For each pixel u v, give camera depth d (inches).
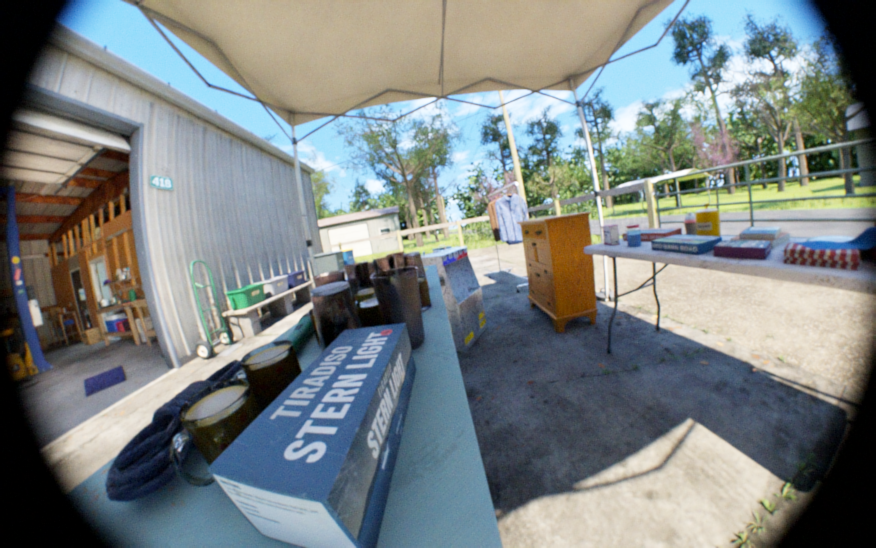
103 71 35.07
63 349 75.69
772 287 42.50
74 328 101.78
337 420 5.88
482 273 174.23
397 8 45.24
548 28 54.85
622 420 30.00
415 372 13.34
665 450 21.33
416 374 13.24
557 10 47.43
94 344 94.52
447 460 7.04
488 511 4.86
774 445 11.35
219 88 34.25
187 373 64.60
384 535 4.36
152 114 64.24
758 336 30.39
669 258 30.32
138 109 56.23
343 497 3.82
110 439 23.29
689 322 48.38
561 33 55.18
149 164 66.02
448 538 4.19
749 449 13.60
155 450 4.65
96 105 36.32
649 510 14.78
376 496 5.10
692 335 42.88
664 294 69.29
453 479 6.20
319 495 3.41
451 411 9.69
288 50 45.73
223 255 112.37
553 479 24.26
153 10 14.92
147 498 3.38
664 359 39.37
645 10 35.50
